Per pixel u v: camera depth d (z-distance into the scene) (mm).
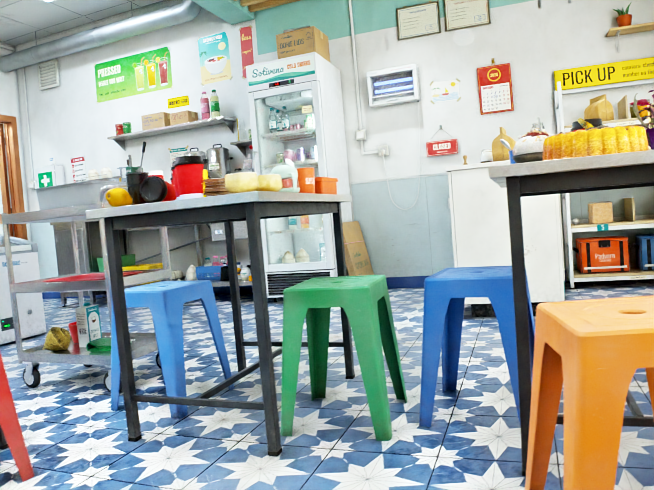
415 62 4375
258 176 1556
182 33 5134
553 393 1065
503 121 4170
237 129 4779
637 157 1064
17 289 2255
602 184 1126
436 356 1562
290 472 1353
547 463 1088
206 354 2725
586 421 775
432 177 4397
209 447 1549
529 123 4103
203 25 5046
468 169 3022
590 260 3736
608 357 773
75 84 5653
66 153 5766
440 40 4290
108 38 5184
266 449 1506
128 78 5397
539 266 2927
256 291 1435
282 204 1598
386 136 4508
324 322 1866
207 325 3552
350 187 4654
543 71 4037
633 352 767
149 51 5283
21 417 1925
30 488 1349
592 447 773
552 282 2909
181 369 1848
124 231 5470
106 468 1449
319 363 1897
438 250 4425
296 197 1601
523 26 4061
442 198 4381
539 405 1073
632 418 1140
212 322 2044
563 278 2892
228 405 1503
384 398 1510
